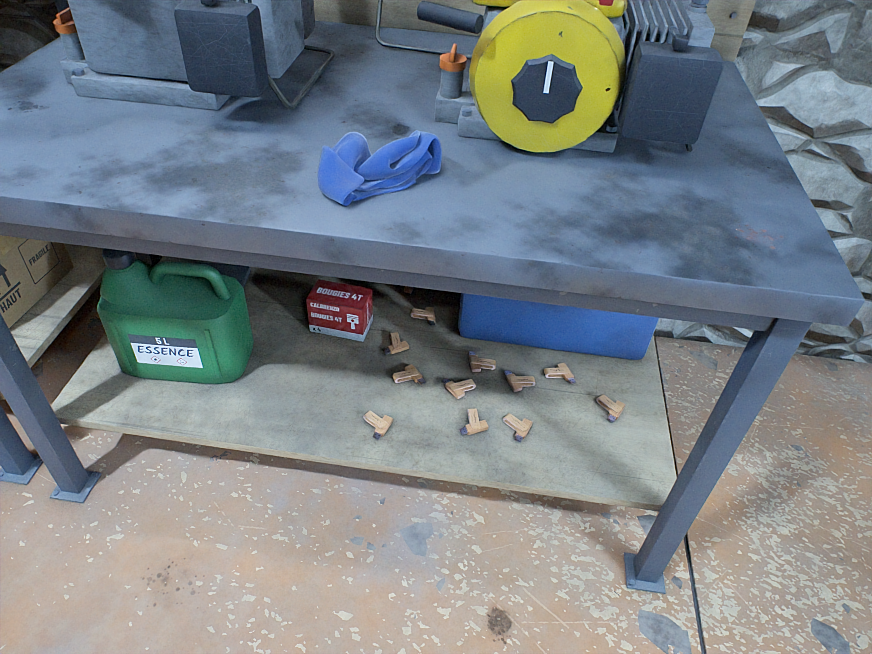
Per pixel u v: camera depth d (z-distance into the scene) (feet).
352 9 4.017
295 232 2.400
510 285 2.570
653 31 2.681
